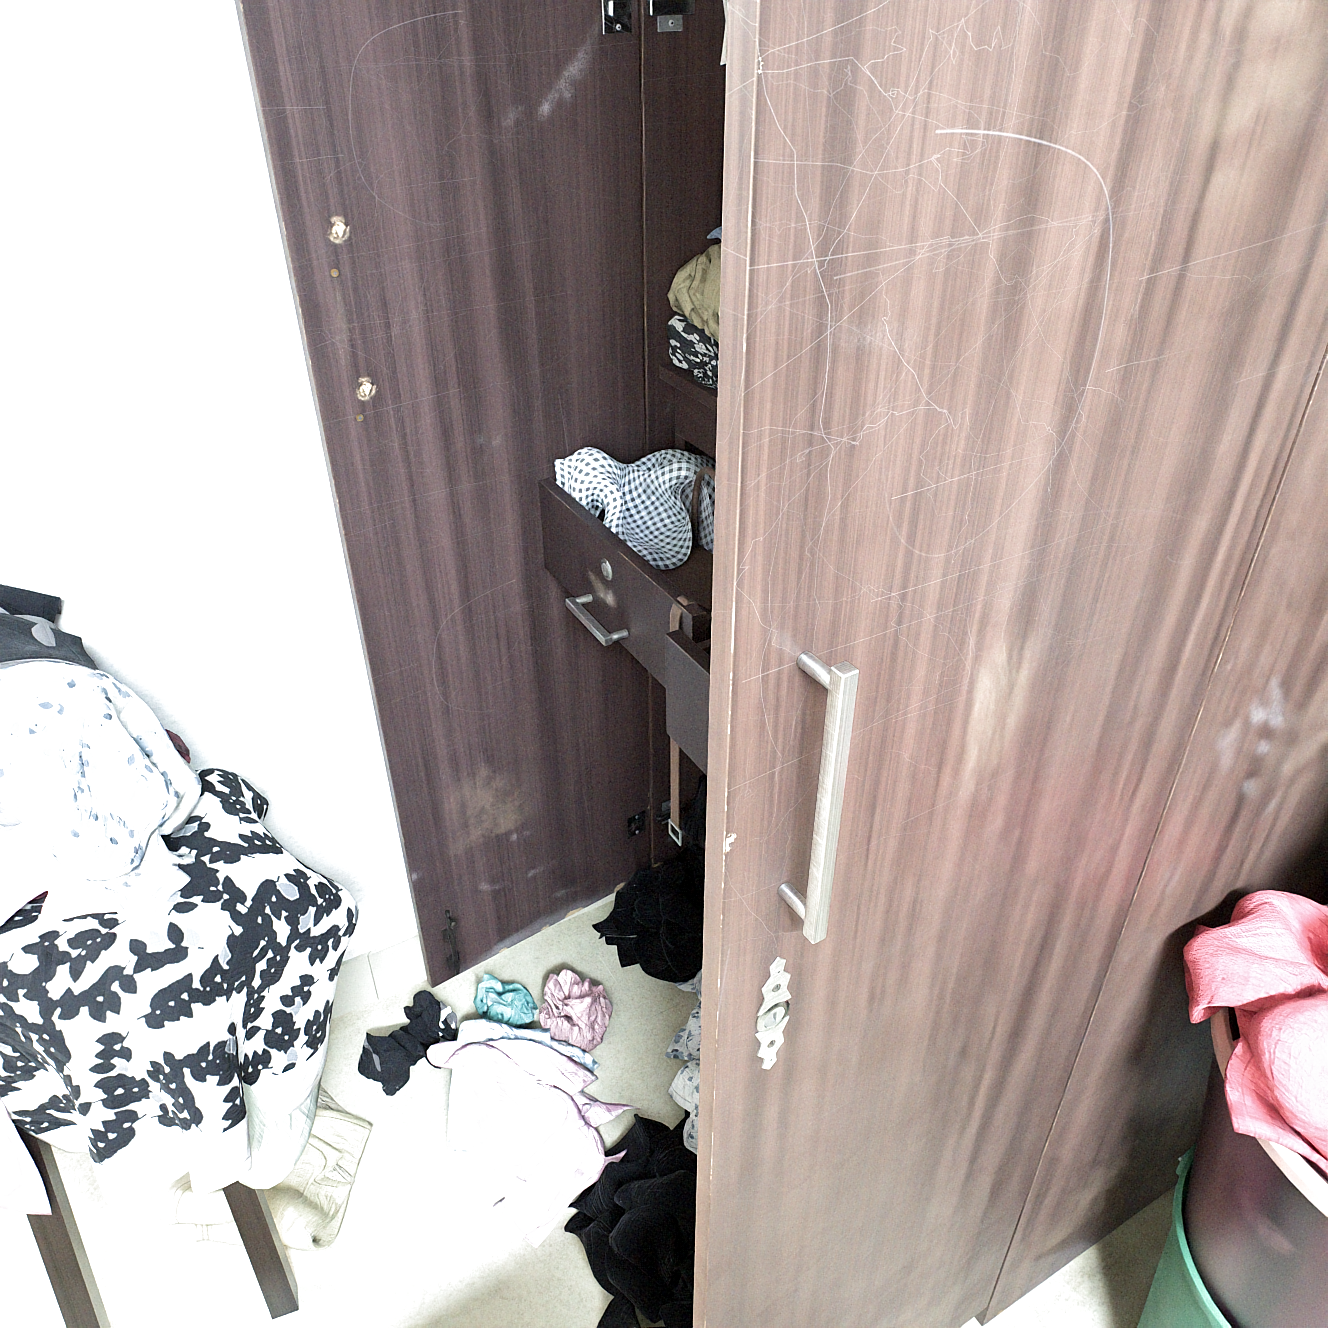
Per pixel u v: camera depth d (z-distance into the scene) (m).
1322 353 0.648
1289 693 0.874
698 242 1.366
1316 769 0.992
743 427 0.430
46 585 1.204
